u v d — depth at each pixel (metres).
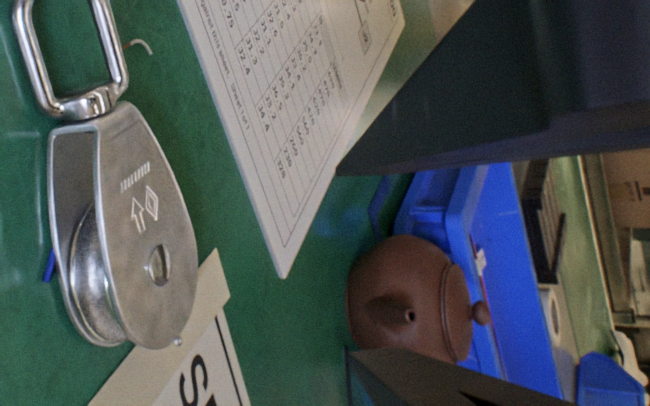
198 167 0.338
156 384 0.295
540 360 0.712
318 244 0.439
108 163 0.248
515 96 0.085
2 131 0.242
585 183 1.513
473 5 0.092
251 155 0.378
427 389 0.118
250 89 0.384
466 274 0.518
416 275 0.434
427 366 0.127
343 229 0.472
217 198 0.350
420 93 0.105
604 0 0.065
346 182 0.485
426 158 0.107
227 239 0.353
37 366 0.245
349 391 0.449
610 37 0.065
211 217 0.343
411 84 0.107
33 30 0.249
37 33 0.260
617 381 1.097
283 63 0.420
